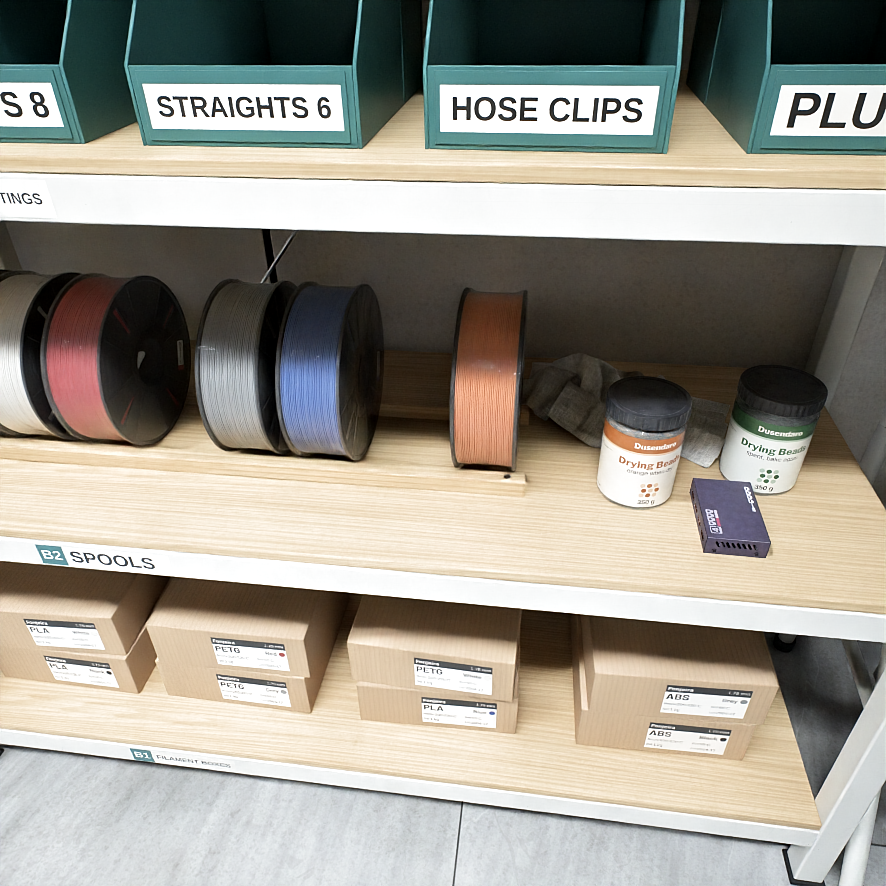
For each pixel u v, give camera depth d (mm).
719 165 460
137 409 823
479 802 929
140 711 1000
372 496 786
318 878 946
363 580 718
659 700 872
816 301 959
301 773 949
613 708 890
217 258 1044
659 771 914
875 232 462
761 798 884
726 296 972
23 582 995
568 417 884
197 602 959
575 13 701
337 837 989
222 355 732
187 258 1051
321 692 1020
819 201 456
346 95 495
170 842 988
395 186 488
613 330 1023
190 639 933
